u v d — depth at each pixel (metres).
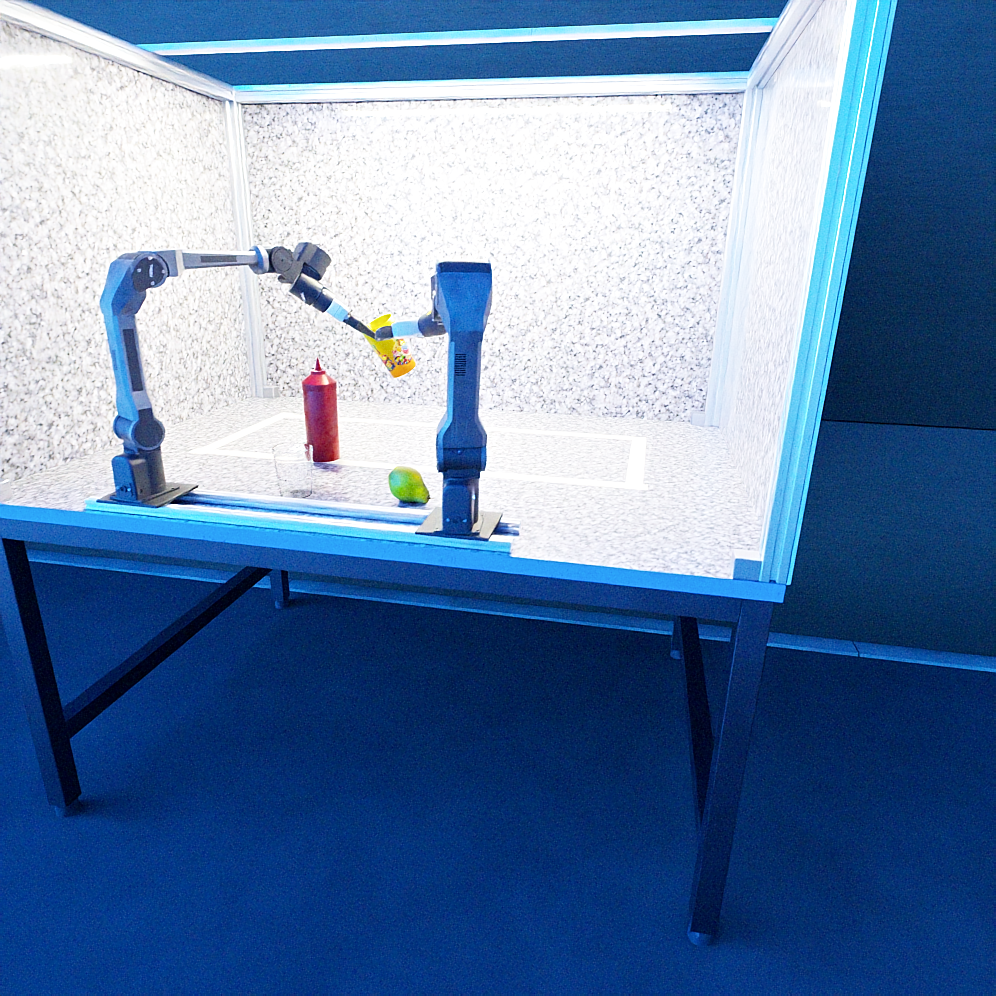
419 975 1.267
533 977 1.268
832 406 2.151
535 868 1.494
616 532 1.238
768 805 1.679
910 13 1.798
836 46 1.033
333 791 1.695
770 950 1.326
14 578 1.396
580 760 1.816
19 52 1.369
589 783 1.738
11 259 1.391
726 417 1.875
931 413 2.102
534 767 1.788
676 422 2.077
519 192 1.969
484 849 1.539
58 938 1.322
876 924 1.383
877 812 1.665
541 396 2.149
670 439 1.881
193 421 1.971
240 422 1.971
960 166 1.885
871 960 1.311
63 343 1.535
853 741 1.909
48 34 1.414
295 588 2.684
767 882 1.471
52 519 1.303
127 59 1.595
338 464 1.600
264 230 2.158
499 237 2.021
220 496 1.327
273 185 2.107
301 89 1.963
